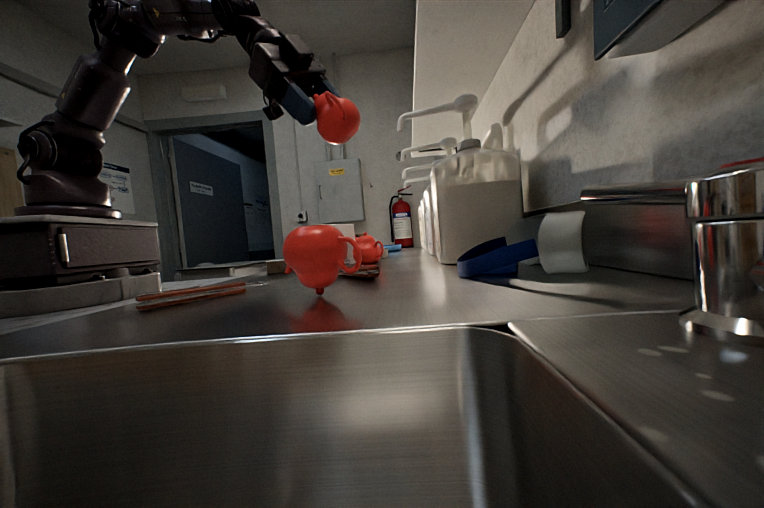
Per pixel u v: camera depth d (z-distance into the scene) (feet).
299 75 1.314
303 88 1.474
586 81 1.217
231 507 0.597
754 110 0.685
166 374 0.595
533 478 0.462
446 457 0.572
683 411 0.274
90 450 0.608
